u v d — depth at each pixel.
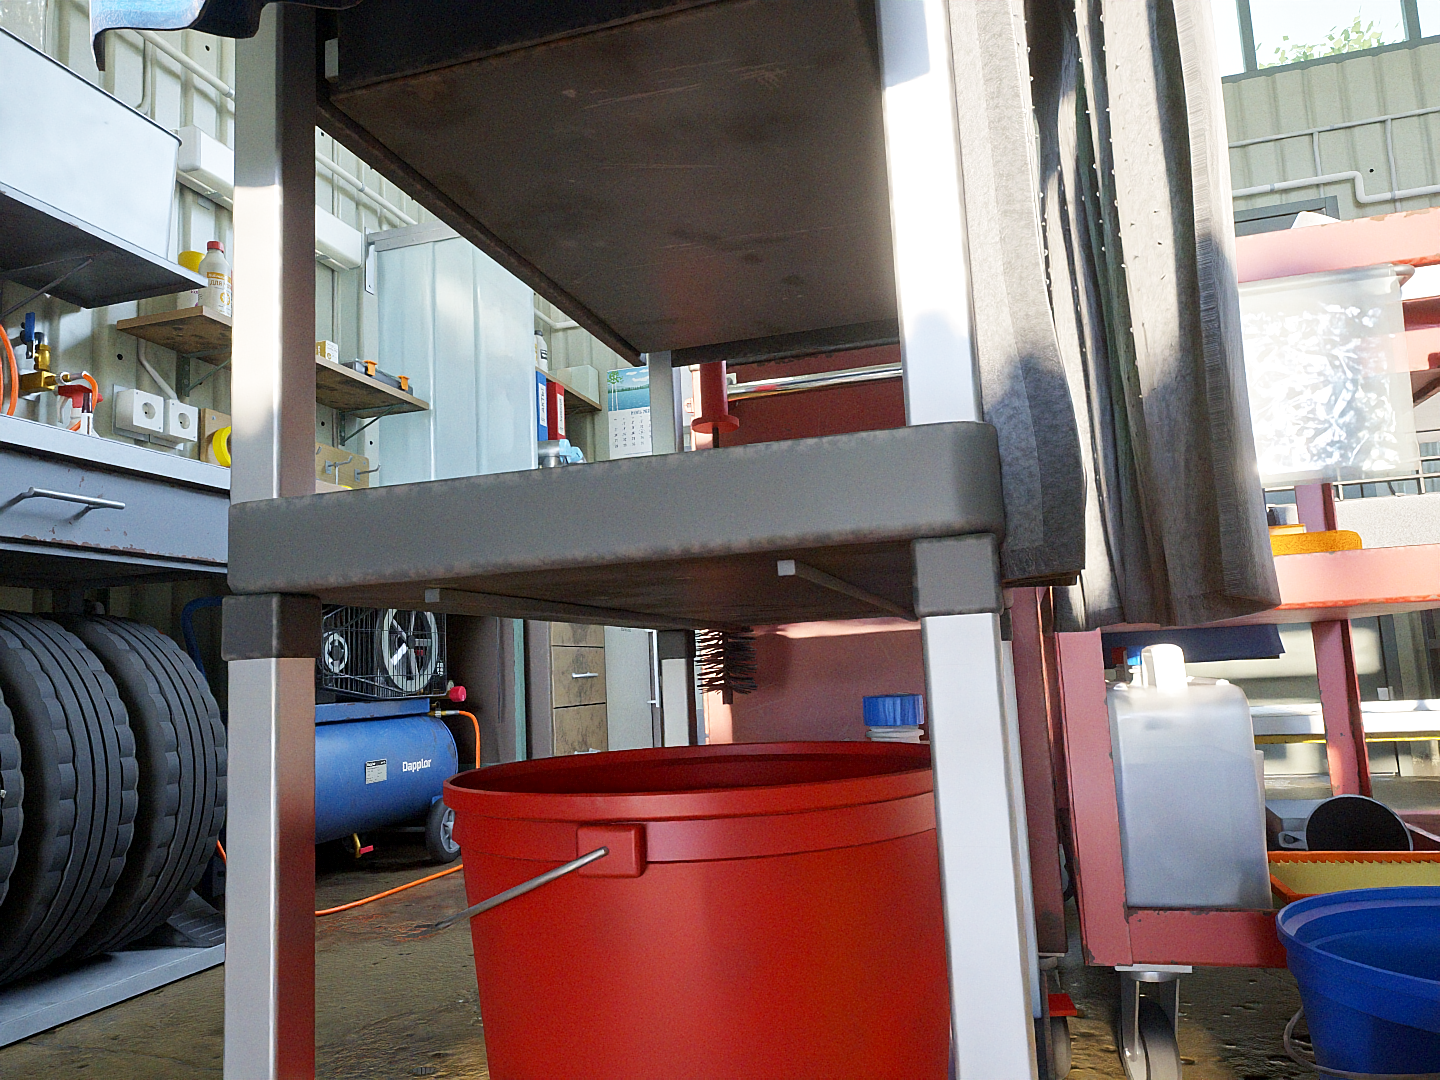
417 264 3.481
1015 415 0.421
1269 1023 1.233
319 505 0.449
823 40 0.525
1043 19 0.721
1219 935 0.949
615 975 0.443
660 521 0.403
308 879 0.461
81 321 2.177
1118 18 0.432
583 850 0.435
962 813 0.363
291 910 0.449
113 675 1.608
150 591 2.291
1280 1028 1.216
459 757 2.965
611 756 0.700
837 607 0.787
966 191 0.438
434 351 3.539
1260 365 1.038
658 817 0.433
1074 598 0.766
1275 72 3.763
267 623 0.454
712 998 0.436
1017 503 0.419
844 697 1.191
